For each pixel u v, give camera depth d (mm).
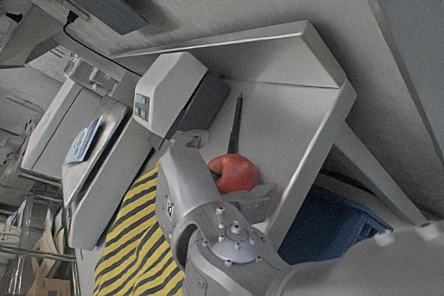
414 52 272
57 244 2593
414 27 259
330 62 292
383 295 63
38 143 763
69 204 530
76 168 602
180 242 193
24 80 6753
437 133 369
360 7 231
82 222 550
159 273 389
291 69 336
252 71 412
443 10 287
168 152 237
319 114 322
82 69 4587
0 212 3130
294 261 860
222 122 464
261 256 154
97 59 1712
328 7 250
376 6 220
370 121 436
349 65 320
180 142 267
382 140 484
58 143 791
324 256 802
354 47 284
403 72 279
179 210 196
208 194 204
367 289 68
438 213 773
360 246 89
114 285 453
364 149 425
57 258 2264
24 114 6212
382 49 265
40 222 3423
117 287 448
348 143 393
